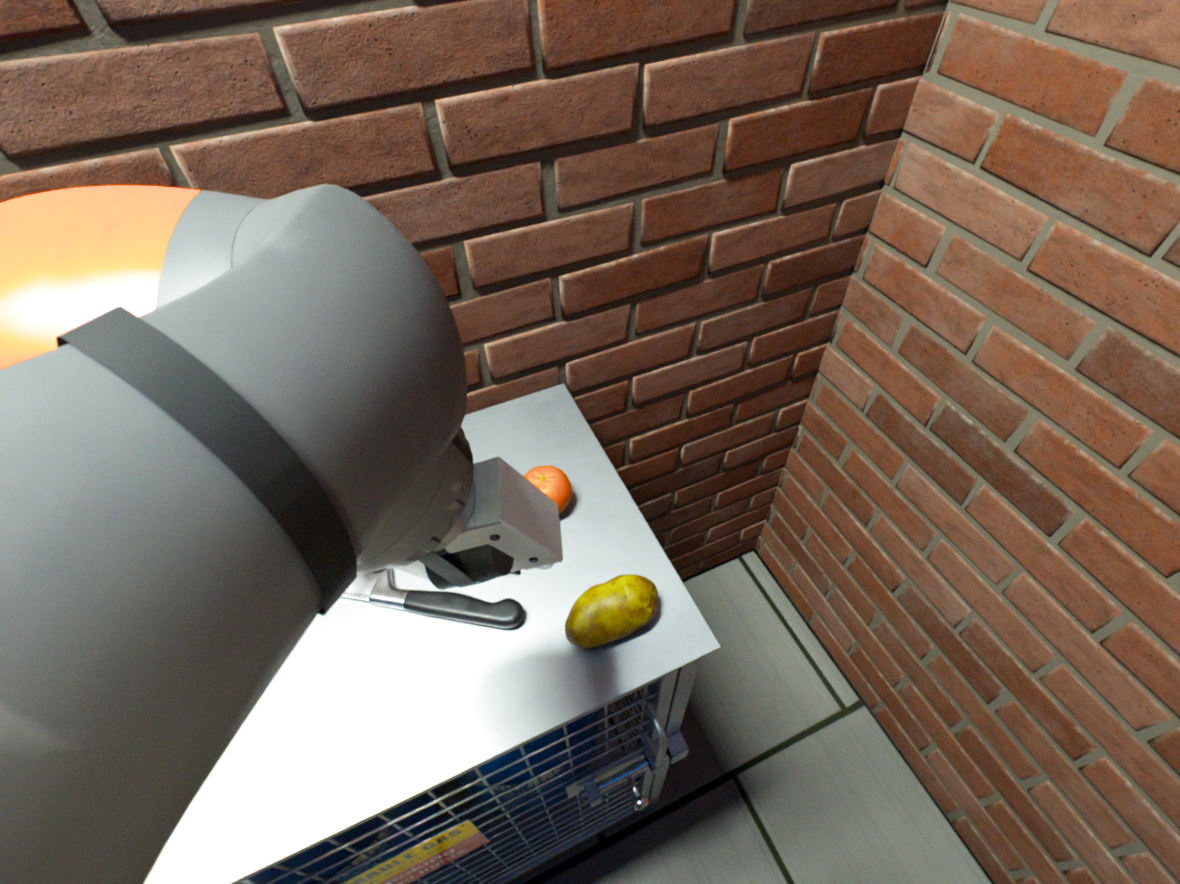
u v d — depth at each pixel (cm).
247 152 52.4
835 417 115.4
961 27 70.7
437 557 33.9
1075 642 82.6
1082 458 73.6
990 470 86.5
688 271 83.8
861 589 125.6
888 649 123.2
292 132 52.8
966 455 89.6
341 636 63.2
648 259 79.3
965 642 102.5
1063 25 61.3
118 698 10.3
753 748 132.6
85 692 9.9
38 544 9.8
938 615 106.5
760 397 114.3
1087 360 69.4
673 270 82.5
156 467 11.5
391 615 64.6
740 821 123.5
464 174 61.9
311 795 53.4
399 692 59.2
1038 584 85.4
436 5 50.9
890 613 118.8
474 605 63.3
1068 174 65.1
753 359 104.6
